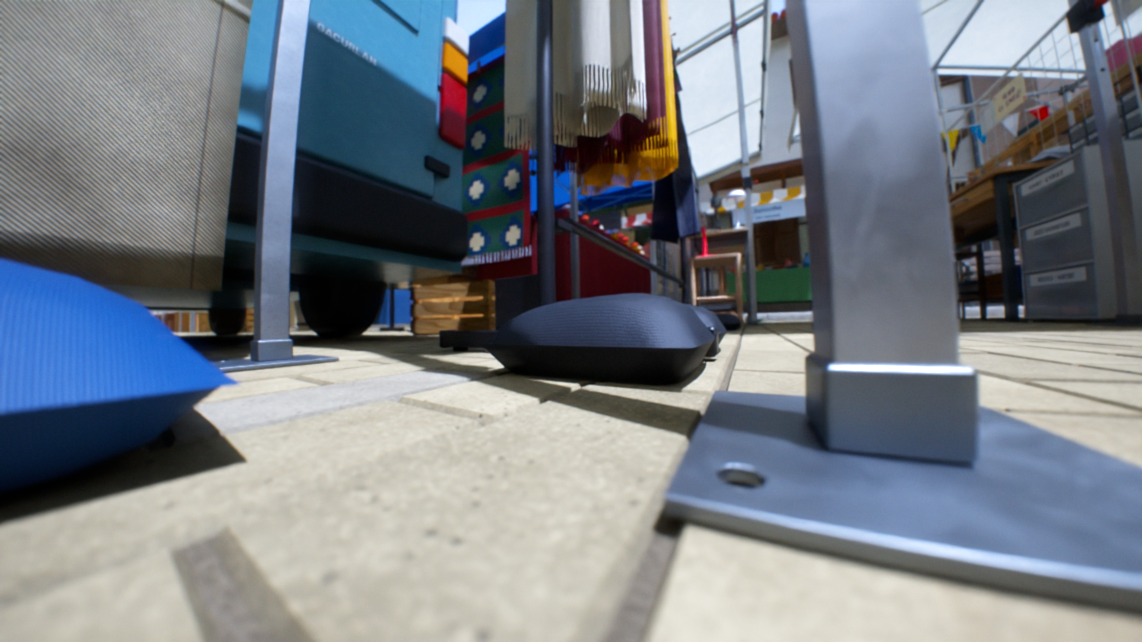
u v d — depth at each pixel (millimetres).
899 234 83
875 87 85
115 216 266
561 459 106
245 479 88
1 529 57
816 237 105
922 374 78
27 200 216
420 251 990
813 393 105
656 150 703
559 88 543
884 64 84
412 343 825
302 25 395
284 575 52
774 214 4772
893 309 83
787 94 5643
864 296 87
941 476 70
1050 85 3882
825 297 97
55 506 67
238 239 629
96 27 242
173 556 56
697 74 2433
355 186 793
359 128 840
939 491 64
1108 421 106
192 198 319
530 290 477
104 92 252
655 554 66
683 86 2533
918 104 80
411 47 978
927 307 80
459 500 80
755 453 91
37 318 68
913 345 81
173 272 310
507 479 92
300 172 682
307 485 89
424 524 70
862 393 84
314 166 707
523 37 601
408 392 216
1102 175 863
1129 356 256
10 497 69
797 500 66
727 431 111
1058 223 1002
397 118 941
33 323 67
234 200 579
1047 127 1669
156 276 297
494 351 288
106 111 254
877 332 85
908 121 81
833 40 90
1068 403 133
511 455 109
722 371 285
